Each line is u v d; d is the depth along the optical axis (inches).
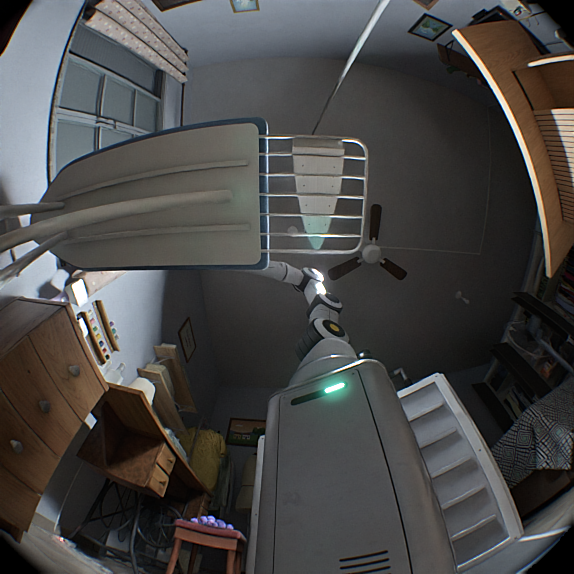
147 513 36.94
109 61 28.69
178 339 80.36
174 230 19.49
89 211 10.47
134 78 41.21
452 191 85.74
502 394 97.58
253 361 124.68
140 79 44.05
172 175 18.11
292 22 42.52
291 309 111.12
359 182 87.65
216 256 21.06
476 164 78.81
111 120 36.25
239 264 21.33
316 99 74.51
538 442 16.20
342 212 92.89
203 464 56.98
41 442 10.27
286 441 12.23
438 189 86.11
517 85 11.47
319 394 14.52
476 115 68.10
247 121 16.55
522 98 12.19
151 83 50.15
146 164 17.59
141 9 19.49
